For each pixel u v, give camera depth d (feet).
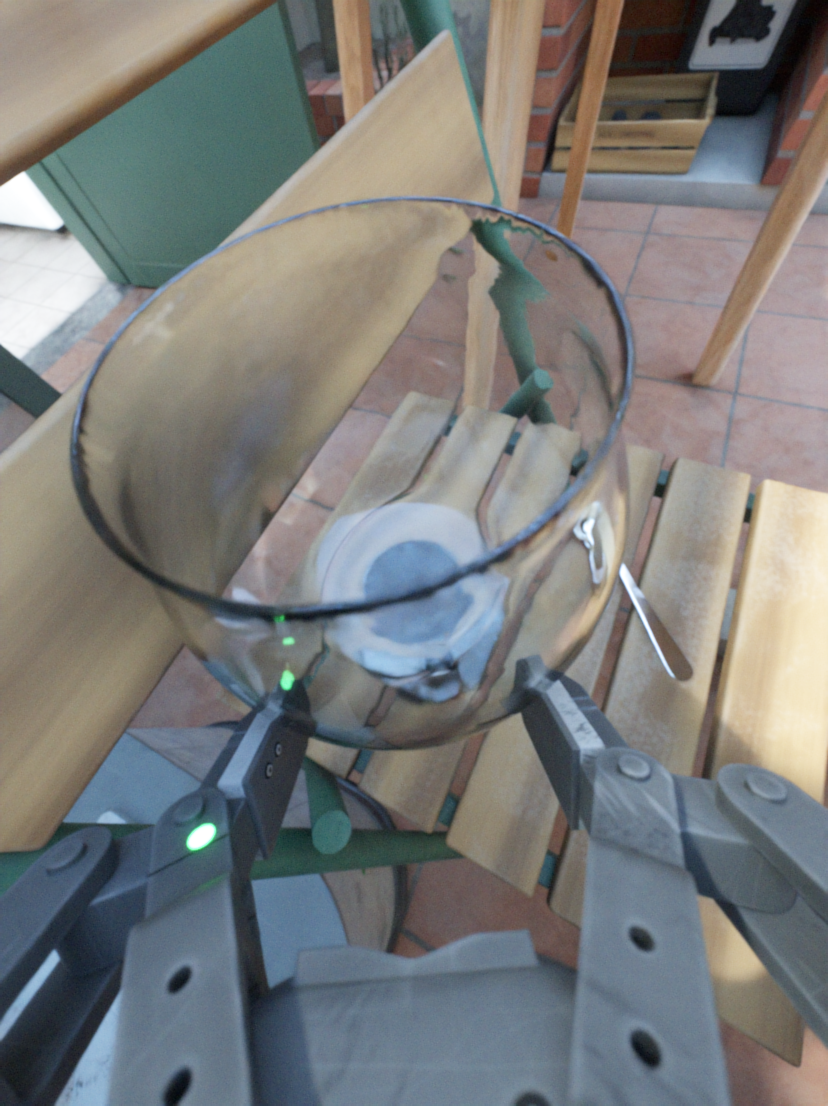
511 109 1.203
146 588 0.401
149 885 0.192
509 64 1.129
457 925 1.765
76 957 0.206
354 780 2.067
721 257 3.409
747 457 2.560
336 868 0.741
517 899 1.775
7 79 0.282
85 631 0.368
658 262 3.493
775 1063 1.478
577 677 0.782
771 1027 0.555
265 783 0.278
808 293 3.096
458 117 0.640
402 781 0.746
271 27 2.310
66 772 0.374
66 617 0.355
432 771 0.746
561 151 3.827
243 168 3.037
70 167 3.480
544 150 3.852
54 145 0.317
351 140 0.499
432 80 0.586
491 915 1.764
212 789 0.246
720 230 3.563
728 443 2.623
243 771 0.262
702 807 0.215
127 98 0.347
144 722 2.350
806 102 3.000
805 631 0.762
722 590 0.815
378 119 0.524
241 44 2.422
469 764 2.027
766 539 0.848
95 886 0.205
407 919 1.797
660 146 3.910
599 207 3.969
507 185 1.357
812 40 3.542
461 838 0.696
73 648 0.363
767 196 3.510
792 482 2.446
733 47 3.652
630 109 4.047
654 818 0.195
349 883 1.245
